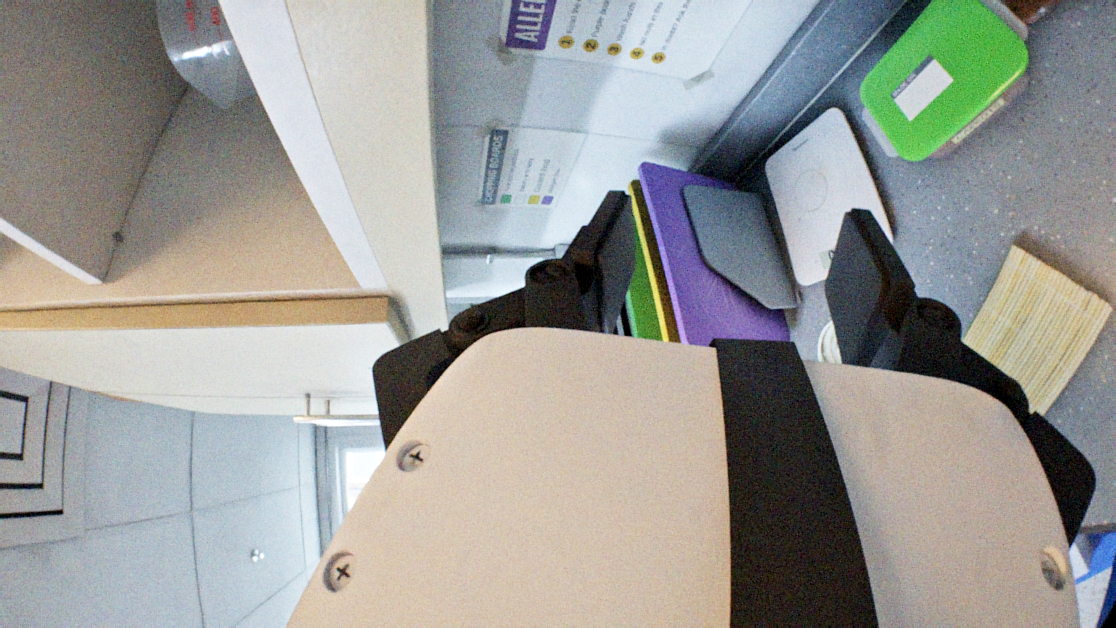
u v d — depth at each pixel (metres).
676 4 0.342
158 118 0.218
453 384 0.057
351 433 2.725
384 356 0.088
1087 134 0.126
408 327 0.306
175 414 1.105
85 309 0.176
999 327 0.230
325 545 2.359
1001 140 0.212
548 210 0.744
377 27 0.075
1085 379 0.144
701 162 0.600
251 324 0.210
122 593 0.601
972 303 0.264
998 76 0.168
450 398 0.055
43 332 0.162
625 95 0.479
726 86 0.463
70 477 0.547
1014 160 0.203
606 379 0.052
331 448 2.644
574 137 0.550
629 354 0.056
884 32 0.312
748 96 0.468
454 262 0.911
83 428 0.629
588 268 0.093
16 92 0.081
